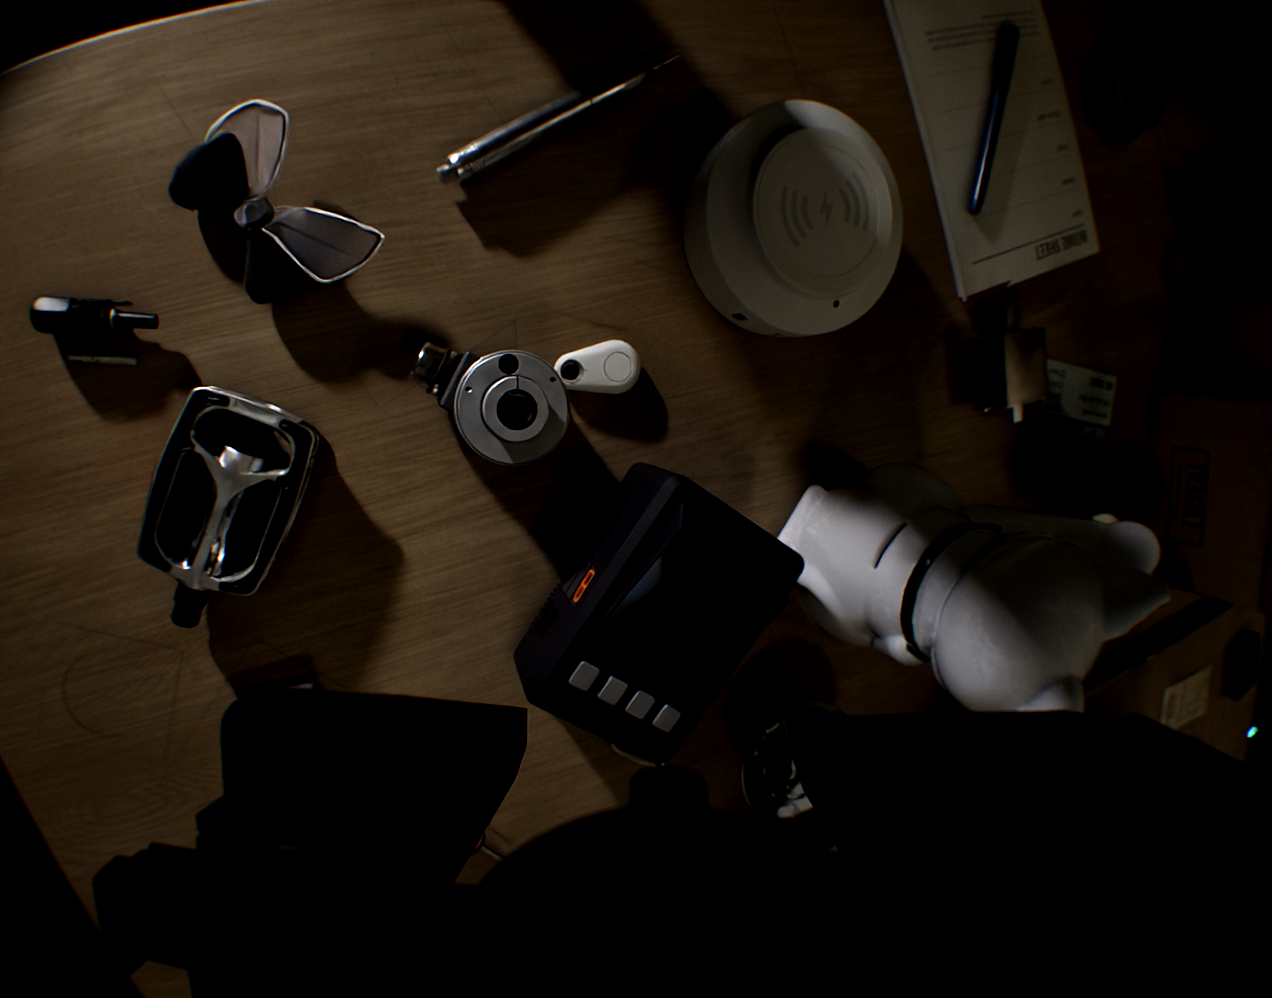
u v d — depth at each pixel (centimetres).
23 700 31.9
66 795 33.3
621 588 33.6
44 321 28.3
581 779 42.5
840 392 43.3
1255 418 44.1
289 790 10.2
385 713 10.1
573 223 36.5
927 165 42.5
